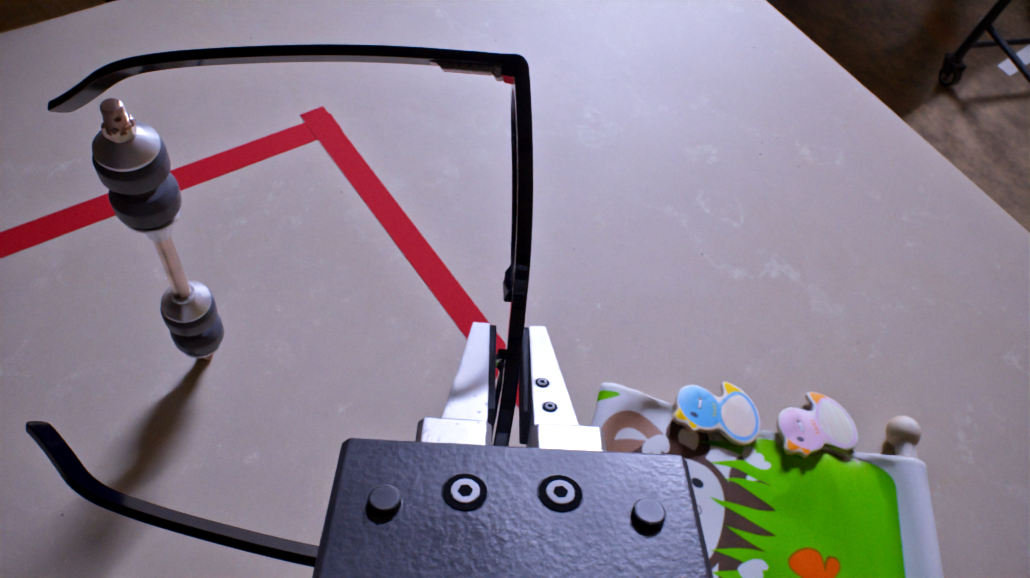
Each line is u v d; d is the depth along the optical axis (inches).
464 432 6.69
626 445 21.53
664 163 28.16
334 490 5.61
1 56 25.85
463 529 5.39
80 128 24.82
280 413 20.96
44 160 23.97
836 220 28.07
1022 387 25.47
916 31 94.45
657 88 30.22
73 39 26.75
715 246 26.50
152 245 23.02
